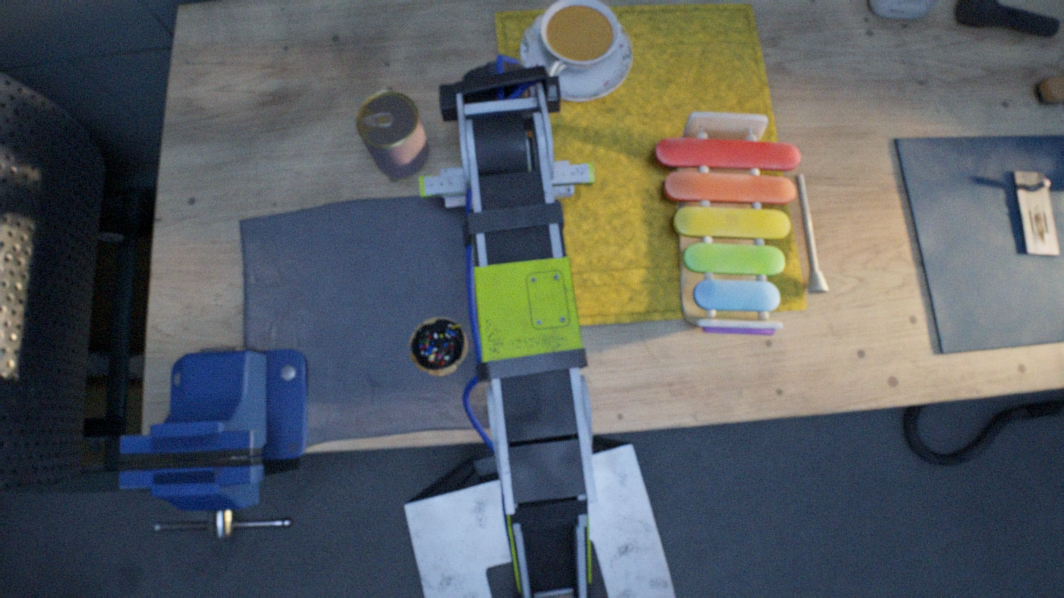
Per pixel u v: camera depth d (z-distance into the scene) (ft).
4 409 2.294
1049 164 2.529
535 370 1.319
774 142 2.319
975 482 5.057
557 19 2.428
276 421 2.232
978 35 2.689
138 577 4.844
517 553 1.644
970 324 2.363
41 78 3.109
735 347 2.351
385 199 2.472
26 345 2.441
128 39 2.898
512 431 1.293
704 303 2.175
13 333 2.376
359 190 2.485
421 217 2.456
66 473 2.689
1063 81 2.518
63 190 2.736
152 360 2.324
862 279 2.415
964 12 2.647
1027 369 2.336
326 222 2.449
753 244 2.403
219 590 4.835
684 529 4.976
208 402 2.035
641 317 2.361
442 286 2.395
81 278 2.919
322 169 2.505
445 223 2.451
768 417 2.293
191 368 2.085
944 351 2.338
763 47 2.651
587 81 2.564
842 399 2.308
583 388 1.308
